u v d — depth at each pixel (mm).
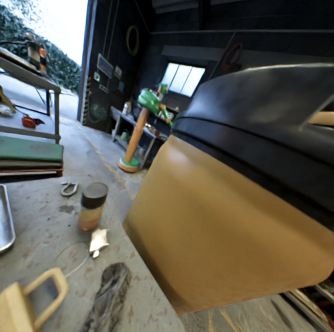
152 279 269
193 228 233
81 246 248
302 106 125
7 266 170
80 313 171
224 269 210
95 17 1397
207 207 210
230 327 578
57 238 236
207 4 1278
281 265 165
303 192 137
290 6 971
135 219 463
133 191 1198
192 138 293
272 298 926
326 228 146
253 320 675
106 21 1499
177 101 1837
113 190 1034
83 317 170
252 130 160
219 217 197
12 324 105
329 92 111
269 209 168
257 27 1129
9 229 201
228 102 191
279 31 1027
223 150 199
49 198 298
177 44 1720
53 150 517
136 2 1614
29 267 182
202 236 221
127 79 2271
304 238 158
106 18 1480
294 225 158
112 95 2234
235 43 1264
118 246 293
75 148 1284
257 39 1142
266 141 153
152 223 341
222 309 638
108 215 357
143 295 233
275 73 142
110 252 270
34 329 113
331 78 110
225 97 197
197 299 281
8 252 182
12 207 236
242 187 186
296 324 819
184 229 249
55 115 796
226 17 1285
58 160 493
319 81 115
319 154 120
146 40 2075
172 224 275
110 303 177
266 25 1085
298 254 159
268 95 147
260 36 1125
